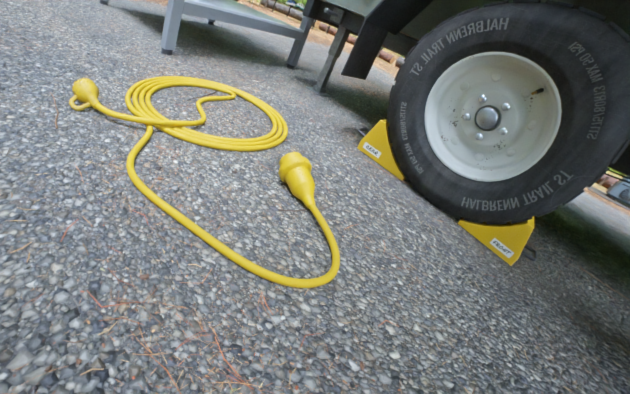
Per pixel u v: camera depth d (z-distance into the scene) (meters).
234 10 1.274
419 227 0.758
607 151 0.586
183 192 0.538
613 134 0.573
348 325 0.434
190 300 0.374
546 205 0.681
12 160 0.433
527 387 0.444
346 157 0.947
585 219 1.700
